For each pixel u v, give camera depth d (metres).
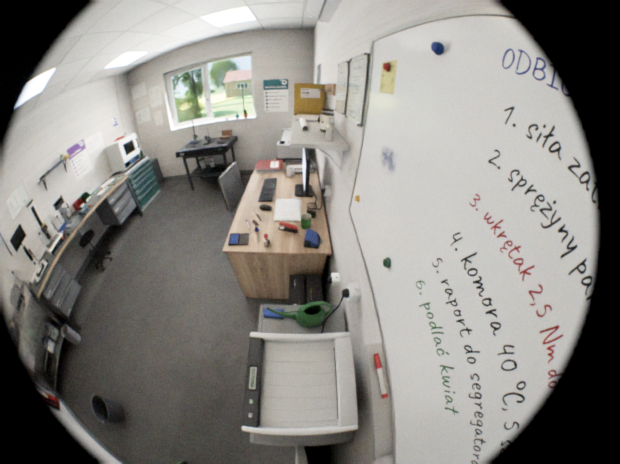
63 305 0.838
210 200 3.013
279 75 2.426
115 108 1.946
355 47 0.563
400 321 0.370
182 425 0.726
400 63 0.293
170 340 1.320
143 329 1.334
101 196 1.723
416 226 0.345
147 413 0.692
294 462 0.602
